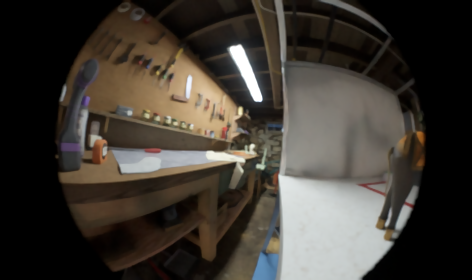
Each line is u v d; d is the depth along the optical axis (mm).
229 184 686
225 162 619
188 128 1027
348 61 678
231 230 955
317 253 60
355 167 412
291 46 713
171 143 843
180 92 855
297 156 557
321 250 63
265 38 672
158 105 668
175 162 402
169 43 554
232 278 323
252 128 3556
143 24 230
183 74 832
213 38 884
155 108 647
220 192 589
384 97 290
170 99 767
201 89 1126
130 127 476
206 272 348
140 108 526
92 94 157
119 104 367
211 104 1359
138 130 538
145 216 329
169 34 502
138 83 459
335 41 521
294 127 574
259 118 3512
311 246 77
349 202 164
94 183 57
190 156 656
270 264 359
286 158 538
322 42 594
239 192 1619
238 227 1023
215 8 452
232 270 408
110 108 310
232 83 1855
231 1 376
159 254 363
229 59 1290
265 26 533
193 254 510
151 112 622
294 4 227
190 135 1068
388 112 279
